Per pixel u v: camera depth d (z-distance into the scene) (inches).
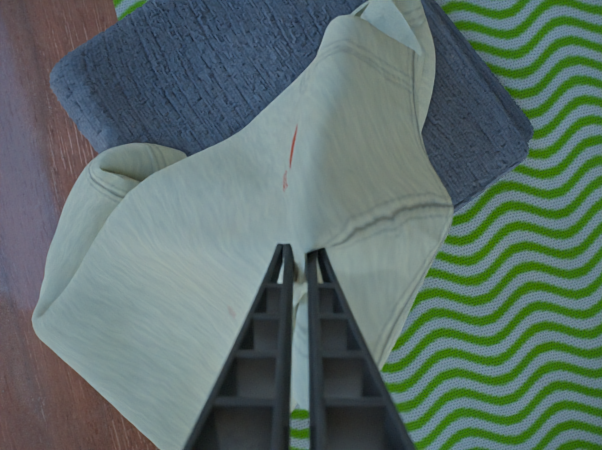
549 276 11.42
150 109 10.60
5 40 11.50
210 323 9.43
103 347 10.34
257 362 4.11
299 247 5.47
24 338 11.50
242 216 7.76
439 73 10.70
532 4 11.42
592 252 11.42
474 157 10.64
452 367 11.43
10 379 11.50
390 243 6.23
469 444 11.43
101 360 10.43
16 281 11.50
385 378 11.43
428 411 11.43
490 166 10.65
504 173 10.71
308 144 6.04
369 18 9.55
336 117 6.20
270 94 10.69
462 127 10.66
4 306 11.50
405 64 7.96
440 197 6.89
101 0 11.49
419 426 11.43
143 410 10.70
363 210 5.85
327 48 7.06
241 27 10.67
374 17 9.49
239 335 4.32
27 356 11.50
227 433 3.78
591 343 11.42
